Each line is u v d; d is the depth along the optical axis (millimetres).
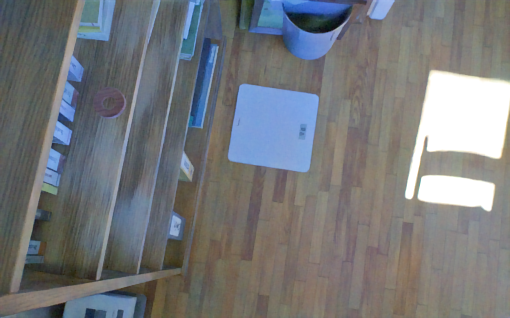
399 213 1838
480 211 1842
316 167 1864
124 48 817
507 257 1814
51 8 528
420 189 1854
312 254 1808
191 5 1408
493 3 1987
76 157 784
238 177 1854
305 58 1927
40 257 744
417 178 1861
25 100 510
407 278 1797
